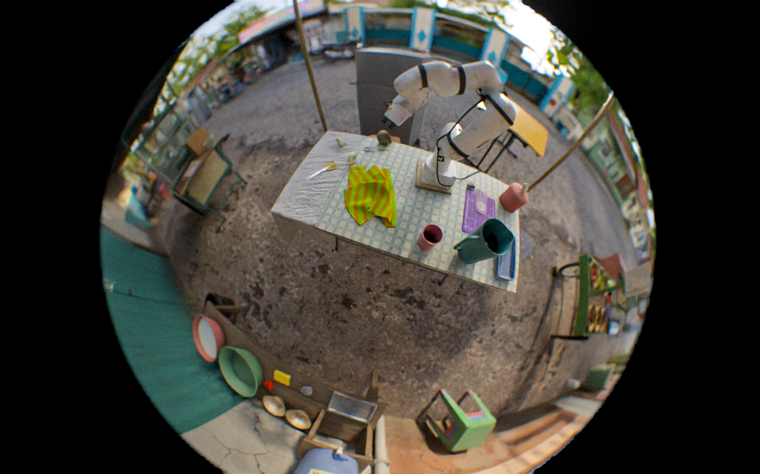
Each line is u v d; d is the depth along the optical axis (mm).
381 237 618
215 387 421
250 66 3118
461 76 240
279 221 729
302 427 464
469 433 422
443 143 433
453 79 258
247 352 636
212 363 603
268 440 272
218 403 318
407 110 378
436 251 601
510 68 2573
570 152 490
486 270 574
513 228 633
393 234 622
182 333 571
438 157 532
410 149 770
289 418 485
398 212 651
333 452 266
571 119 1913
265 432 320
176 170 677
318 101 996
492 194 691
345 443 475
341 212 652
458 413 609
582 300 576
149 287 488
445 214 650
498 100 229
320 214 649
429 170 620
